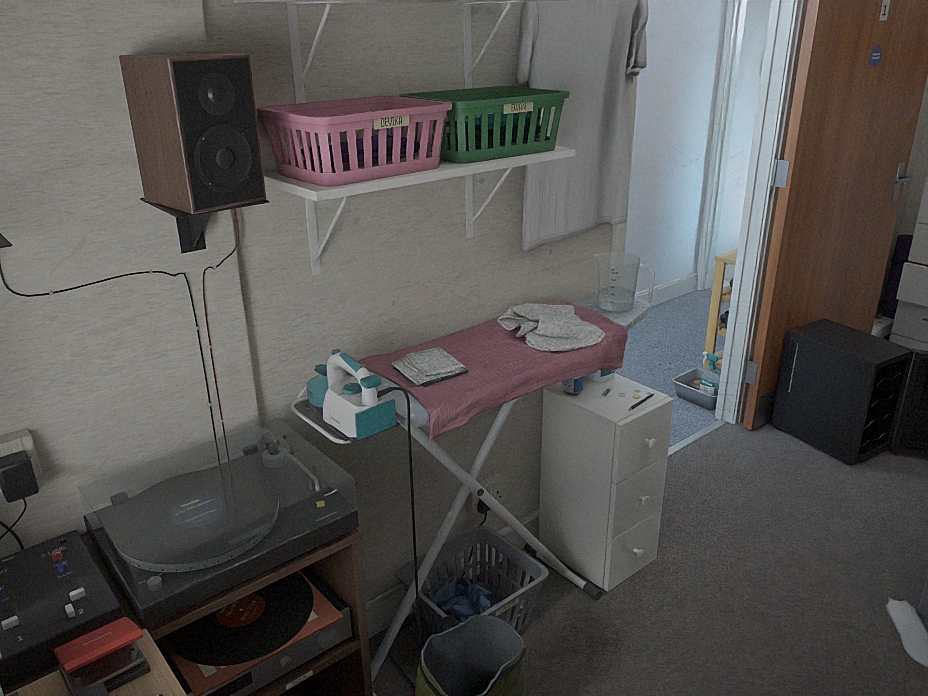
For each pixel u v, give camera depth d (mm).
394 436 2058
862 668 2091
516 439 2400
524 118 1687
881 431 3097
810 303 3193
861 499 2810
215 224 1527
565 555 2491
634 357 3989
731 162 4785
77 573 1328
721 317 3603
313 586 1649
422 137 1533
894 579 2415
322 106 1609
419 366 1801
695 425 3327
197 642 1503
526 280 2209
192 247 1508
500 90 1894
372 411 1538
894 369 2999
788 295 3079
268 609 1584
